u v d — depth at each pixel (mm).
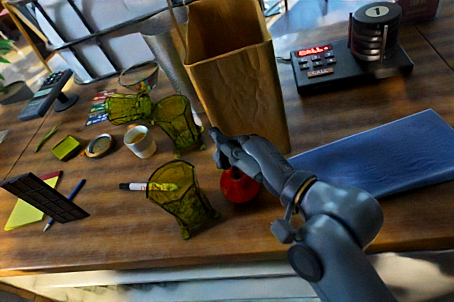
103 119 882
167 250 524
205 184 600
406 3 719
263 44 404
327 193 351
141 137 715
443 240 414
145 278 801
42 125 972
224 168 482
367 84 655
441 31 701
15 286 855
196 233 530
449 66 621
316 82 666
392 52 647
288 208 357
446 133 513
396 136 539
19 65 4335
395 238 427
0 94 2910
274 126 528
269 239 482
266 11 3092
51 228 645
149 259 524
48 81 988
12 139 968
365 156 531
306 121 634
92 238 592
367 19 606
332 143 571
